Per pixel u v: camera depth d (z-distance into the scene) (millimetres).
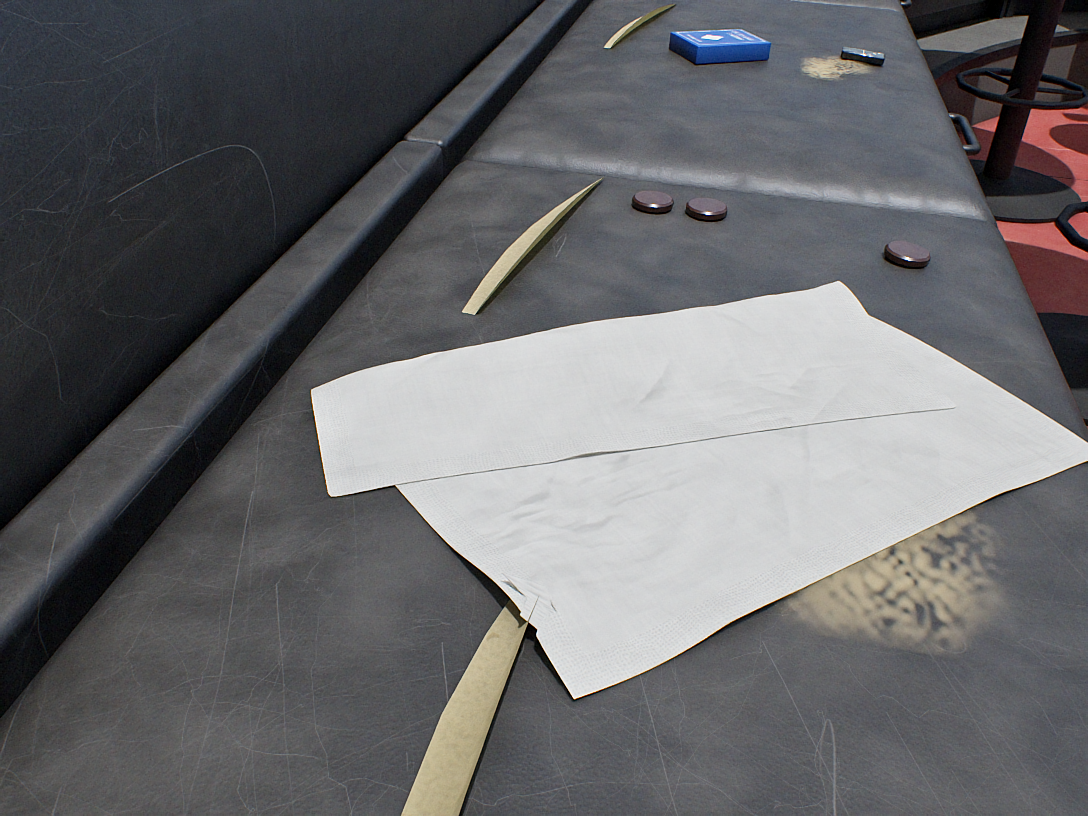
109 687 362
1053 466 503
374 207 744
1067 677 385
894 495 467
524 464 474
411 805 323
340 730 346
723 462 483
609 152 879
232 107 599
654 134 907
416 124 939
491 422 501
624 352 548
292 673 367
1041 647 397
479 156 887
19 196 436
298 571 412
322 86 720
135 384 533
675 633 392
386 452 478
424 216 743
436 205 759
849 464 486
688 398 529
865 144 906
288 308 610
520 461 476
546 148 884
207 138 575
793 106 1009
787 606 410
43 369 458
